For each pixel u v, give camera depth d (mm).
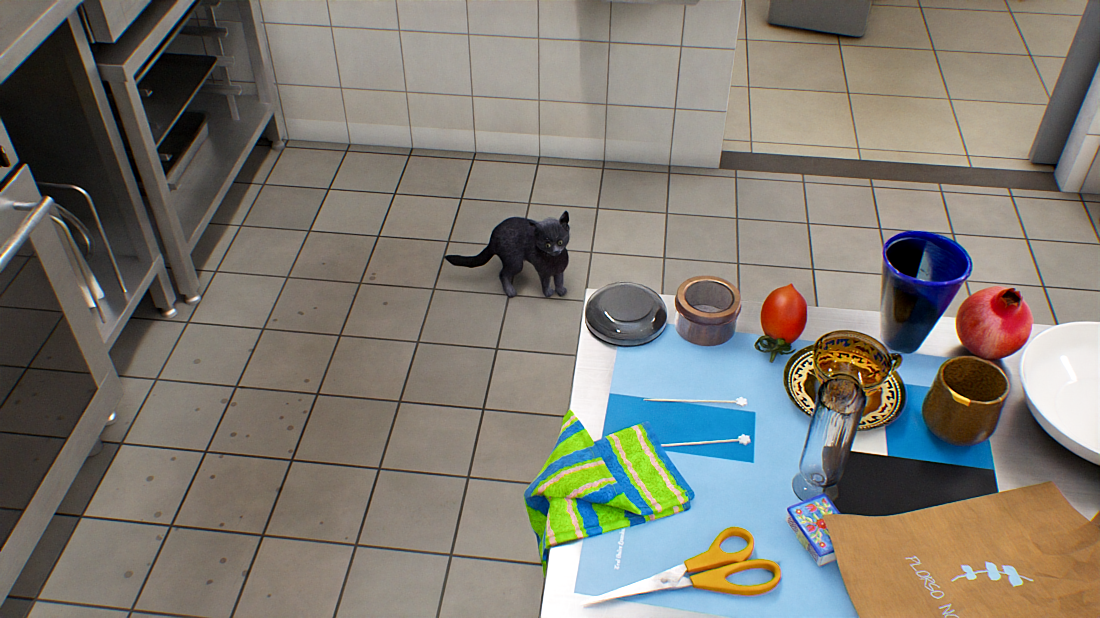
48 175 2336
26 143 2279
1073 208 2917
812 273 2713
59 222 2109
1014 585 994
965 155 3113
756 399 1181
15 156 1792
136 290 2389
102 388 2123
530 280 2696
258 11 2894
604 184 3011
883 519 1050
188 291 2597
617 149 3064
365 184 3015
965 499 1076
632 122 2992
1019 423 1154
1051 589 992
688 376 1209
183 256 2523
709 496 1080
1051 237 2820
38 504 1925
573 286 2678
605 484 1060
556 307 2619
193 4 2697
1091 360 1205
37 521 1926
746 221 2878
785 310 1202
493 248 2606
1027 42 3629
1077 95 2895
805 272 2716
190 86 2735
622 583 1004
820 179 3025
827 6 3594
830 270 2721
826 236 2827
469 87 2979
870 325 1272
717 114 2940
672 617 977
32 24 1863
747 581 1005
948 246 1187
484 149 3124
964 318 1201
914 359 1228
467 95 2999
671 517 1061
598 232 2844
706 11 2728
